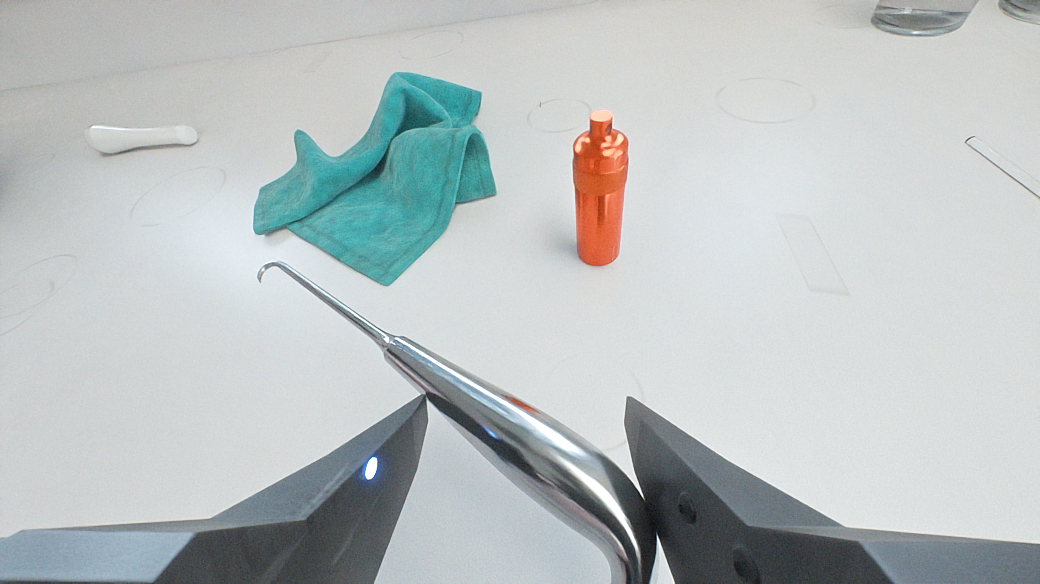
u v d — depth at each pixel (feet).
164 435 0.704
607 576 0.493
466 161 0.951
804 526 0.213
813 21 1.298
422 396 0.391
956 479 0.502
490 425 0.360
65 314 0.942
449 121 1.034
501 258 0.849
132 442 0.705
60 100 1.899
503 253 0.858
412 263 0.877
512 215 0.929
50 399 0.791
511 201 0.960
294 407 0.701
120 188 1.281
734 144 0.971
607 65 1.317
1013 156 0.818
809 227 0.781
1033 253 0.678
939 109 0.941
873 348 0.618
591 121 0.585
